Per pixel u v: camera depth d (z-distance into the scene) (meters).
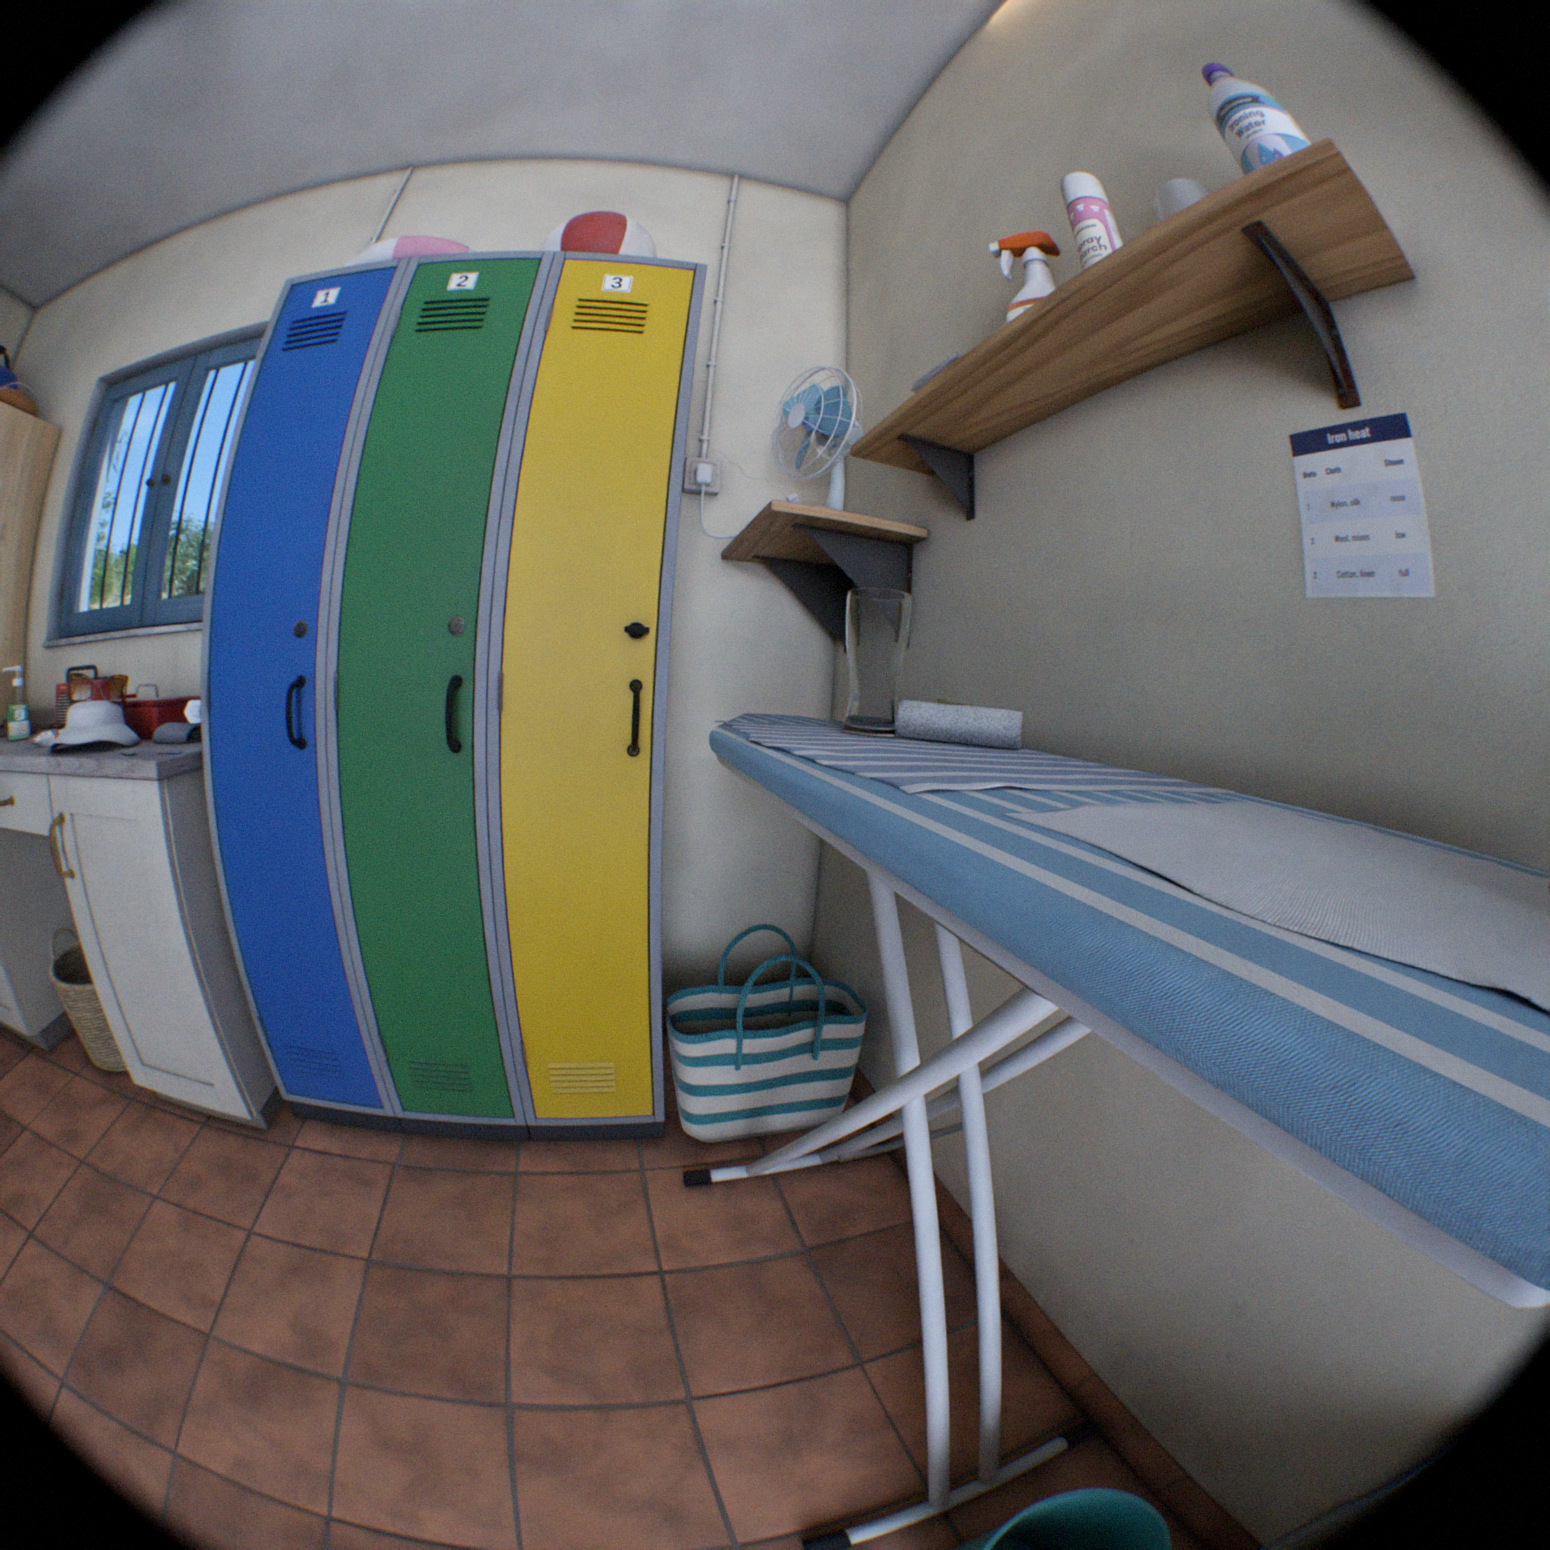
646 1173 0.880
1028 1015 0.285
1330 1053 0.057
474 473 0.722
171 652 0.890
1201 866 0.167
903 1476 0.271
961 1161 0.747
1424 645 0.212
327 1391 0.242
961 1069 0.348
